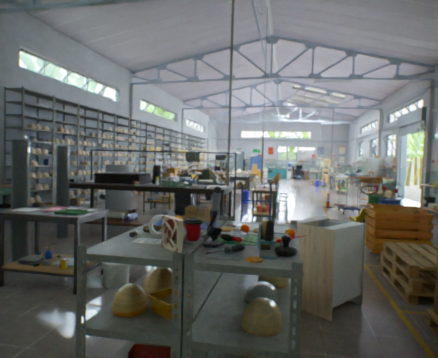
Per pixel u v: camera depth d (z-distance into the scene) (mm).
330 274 3253
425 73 12033
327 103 23239
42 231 6746
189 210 6517
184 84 17190
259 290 1776
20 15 8202
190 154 7276
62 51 9743
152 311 1671
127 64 13046
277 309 1527
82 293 1527
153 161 15391
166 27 10605
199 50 13020
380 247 5234
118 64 12866
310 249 3401
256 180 16720
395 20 9408
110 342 2774
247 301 1785
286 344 1402
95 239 6210
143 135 15332
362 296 3654
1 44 7698
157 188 6298
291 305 1327
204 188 6177
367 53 12318
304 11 10237
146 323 1548
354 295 3563
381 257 4769
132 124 13225
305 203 12496
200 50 13038
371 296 3885
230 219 2373
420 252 4278
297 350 1330
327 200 11568
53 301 3524
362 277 3642
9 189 7303
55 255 4347
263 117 30091
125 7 9015
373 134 20366
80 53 10571
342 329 3095
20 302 3478
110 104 12436
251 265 1371
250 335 1466
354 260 3525
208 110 25052
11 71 7999
